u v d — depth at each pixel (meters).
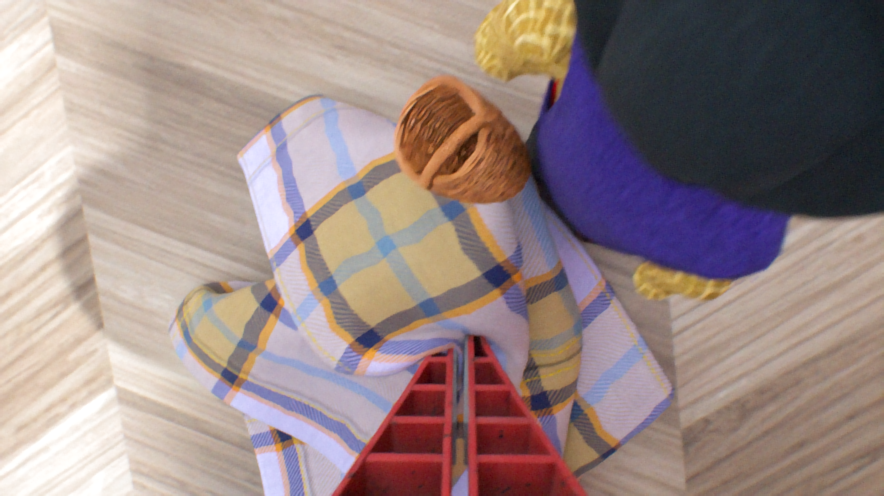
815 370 0.211
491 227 0.153
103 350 0.239
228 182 0.226
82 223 0.234
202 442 0.239
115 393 0.240
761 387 0.214
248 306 0.195
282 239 0.185
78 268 0.236
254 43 0.219
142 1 0.222
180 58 0.223
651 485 0.222
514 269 0.158
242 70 0.221
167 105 0.225
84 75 0.227
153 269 0.233
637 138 0.051
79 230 0.234
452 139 0.093
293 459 0.232
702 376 0.215
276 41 0.218
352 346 0.164
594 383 0.206
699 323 0.213
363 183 0.171
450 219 0.157
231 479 0.239
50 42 0.227
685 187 0.069
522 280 0.160
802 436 0.214
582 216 0.100
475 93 0.113
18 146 0.233
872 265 0.205
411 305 0.165
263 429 0.234
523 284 0.161
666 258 0.078
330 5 0.215
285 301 0.178
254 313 0.194
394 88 0.216
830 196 0.052
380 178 0.169
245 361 0.208
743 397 0.215
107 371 0.240
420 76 0.214
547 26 0.077
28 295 0.240
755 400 0.214
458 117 0.134
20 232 0.237
